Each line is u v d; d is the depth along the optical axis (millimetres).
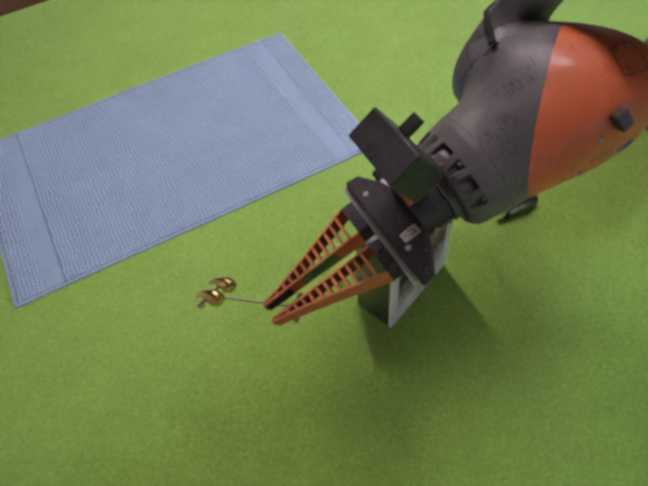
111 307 774
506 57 492
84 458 661
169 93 1016
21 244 844
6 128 997
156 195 881
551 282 750
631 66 459
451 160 489
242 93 1003
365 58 1038
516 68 481
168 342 738
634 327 706
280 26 1111
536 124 471
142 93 1021
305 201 857
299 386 692
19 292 796
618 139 486
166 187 889
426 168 441
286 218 841
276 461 644
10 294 798
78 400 702
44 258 826
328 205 849
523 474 618
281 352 719
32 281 805
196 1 1181
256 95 997
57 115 1007
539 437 639
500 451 633
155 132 961
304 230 826
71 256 825
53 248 836
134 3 1192
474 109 495
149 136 957
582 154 484
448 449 638
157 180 898
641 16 1052
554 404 659
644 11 1060
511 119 476
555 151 477
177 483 638
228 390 696
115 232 845
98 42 1123
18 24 1178
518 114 474
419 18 1095
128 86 1039
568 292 740
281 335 733
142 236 837
